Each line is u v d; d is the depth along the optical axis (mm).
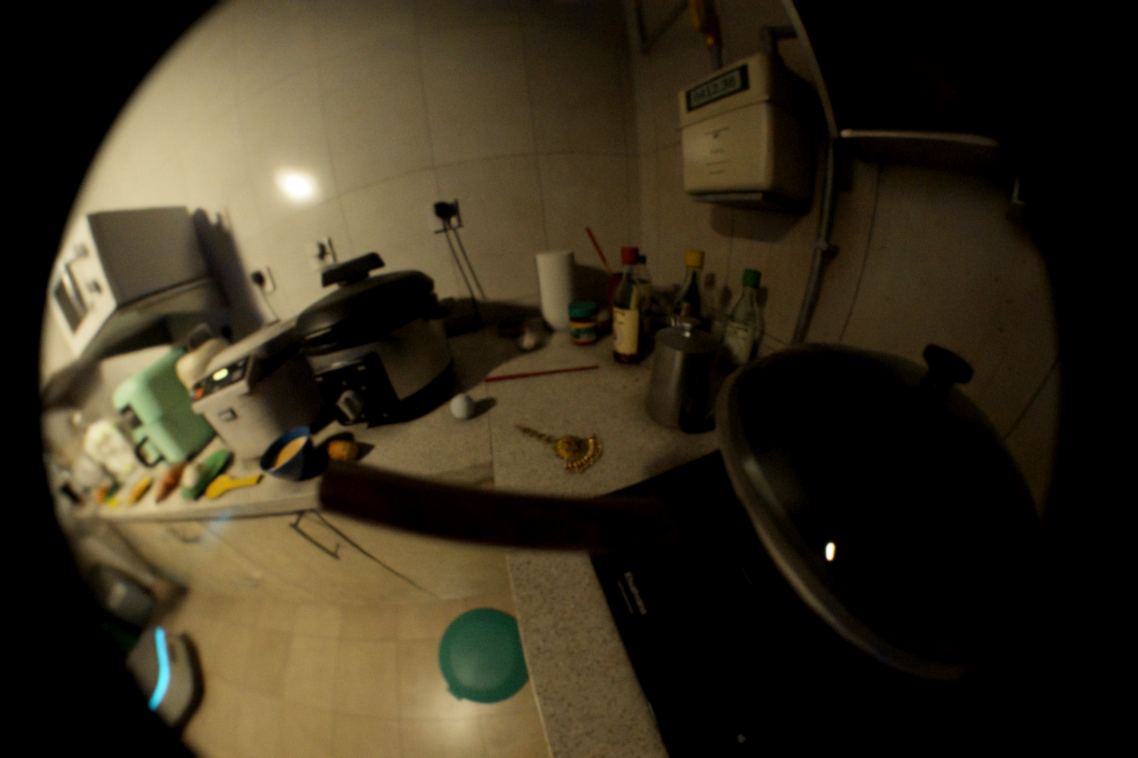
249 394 300
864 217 189
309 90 281
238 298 502
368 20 212
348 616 678
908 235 136
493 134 529
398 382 412
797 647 106
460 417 419
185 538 286
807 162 210
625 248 411
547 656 154
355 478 89
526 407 446
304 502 307
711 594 170
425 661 585
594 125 564
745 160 238
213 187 290
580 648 157
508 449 367
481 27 320
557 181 647
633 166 658
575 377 511
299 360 418
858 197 184
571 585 207
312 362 354
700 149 298
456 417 441
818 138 192
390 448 385
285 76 220
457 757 317
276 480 321
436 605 772
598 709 113
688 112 276
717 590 172
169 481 249
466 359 635
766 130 187
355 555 458
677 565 201
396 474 99
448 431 411
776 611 138
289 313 605
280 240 485
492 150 555
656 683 120
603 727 100
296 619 602
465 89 432
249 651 395
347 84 318
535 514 96
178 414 324
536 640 166
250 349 315
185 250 287
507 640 470
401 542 459
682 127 304
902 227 140
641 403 423
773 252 377
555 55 413
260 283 510
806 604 69
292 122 316
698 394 274
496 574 652
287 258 521
